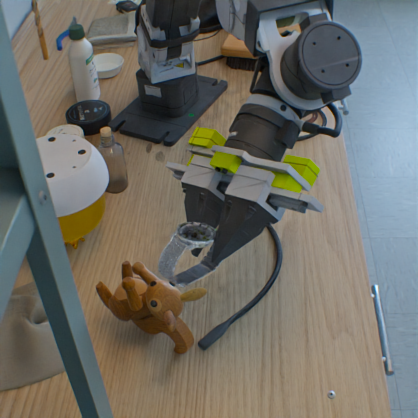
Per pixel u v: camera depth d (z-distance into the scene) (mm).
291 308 759
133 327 749
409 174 2262
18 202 378
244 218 575
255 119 606
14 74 356
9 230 360
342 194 913
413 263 1931
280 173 575
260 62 630
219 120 1076
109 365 709
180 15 932
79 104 1092
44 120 1107
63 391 686
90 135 1061
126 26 1333
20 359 715
